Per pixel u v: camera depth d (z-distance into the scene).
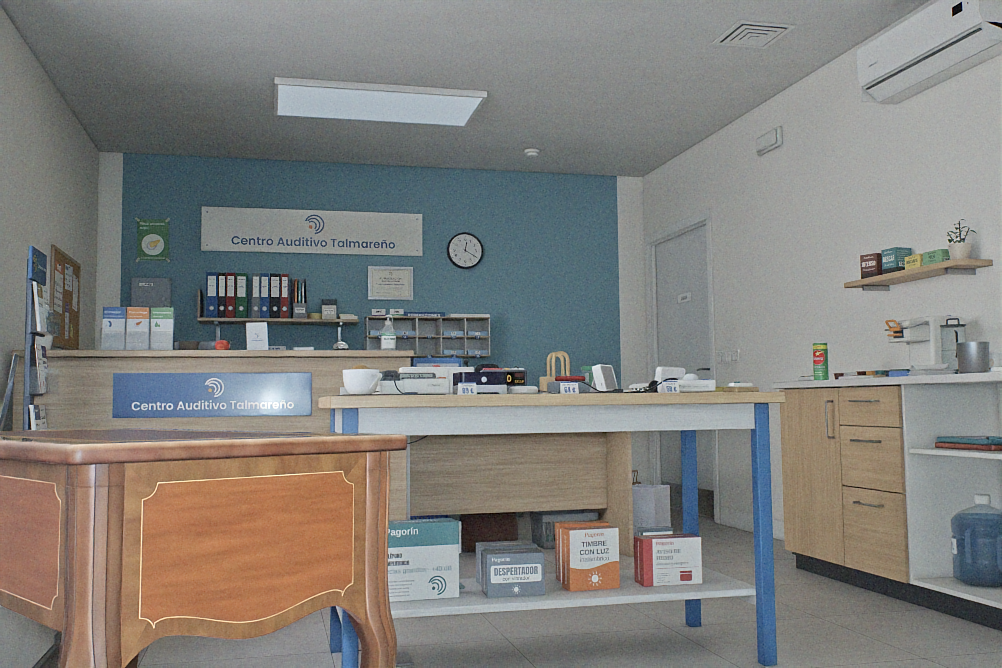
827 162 5.116
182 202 6.816
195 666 2.984
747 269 5.967
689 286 6.886
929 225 4.319
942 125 4.240
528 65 5.097
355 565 1.307
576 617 3.602
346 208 7.088
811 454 4.375
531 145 6.683
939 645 3.133
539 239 7.423
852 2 4.336
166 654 3.133
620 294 7.546
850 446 4.082
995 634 3.270
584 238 7.511
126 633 1.081
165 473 1.125
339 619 3.140
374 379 2.723
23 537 1.185
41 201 5.044
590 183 7.558
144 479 1.107
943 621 3.469
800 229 5.372
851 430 4.075
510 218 7.381
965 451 3.478
